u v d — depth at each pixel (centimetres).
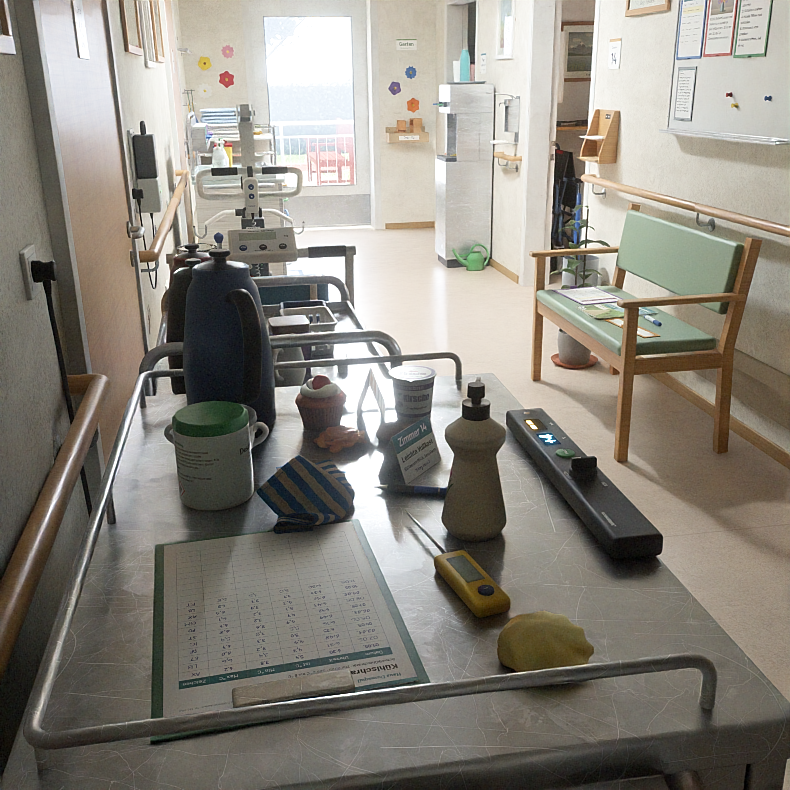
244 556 95.5
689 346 347.0
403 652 79.1
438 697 67.4
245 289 124.5
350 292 263.8
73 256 175.1
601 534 96.5
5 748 118.7
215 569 93.0
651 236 401.9
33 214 157.9
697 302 335.9
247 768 66.8
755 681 75.5
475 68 733.9
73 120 194.4
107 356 215.5
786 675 228.1
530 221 638.1
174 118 565.8
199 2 816.4
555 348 503.6
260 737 69.8
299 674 76.4
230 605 86.6
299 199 914.8
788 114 330.4
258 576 91.6
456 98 678.4
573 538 99.0
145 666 78.5
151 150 319.0
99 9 252.7
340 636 81.5
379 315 580.1
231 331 123.8
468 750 68.1
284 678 76.0
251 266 390.3
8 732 120.5
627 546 93.6
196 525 103.2
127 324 257.5
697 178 399.1
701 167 395.1
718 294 339.4
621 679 75.9
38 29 159.7
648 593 88.3
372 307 600.8
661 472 344.4
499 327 547.8
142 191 307.6
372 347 199.9
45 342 159.2
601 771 69.3
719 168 380.8
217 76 839.3
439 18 843.1
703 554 285.3
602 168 499.3
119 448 112.3
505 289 645.9
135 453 123.5
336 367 190.4
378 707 72.9
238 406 108.8
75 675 77.6
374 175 895.4
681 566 278.5
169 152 530.5
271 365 130.0
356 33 872.7
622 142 471.8
